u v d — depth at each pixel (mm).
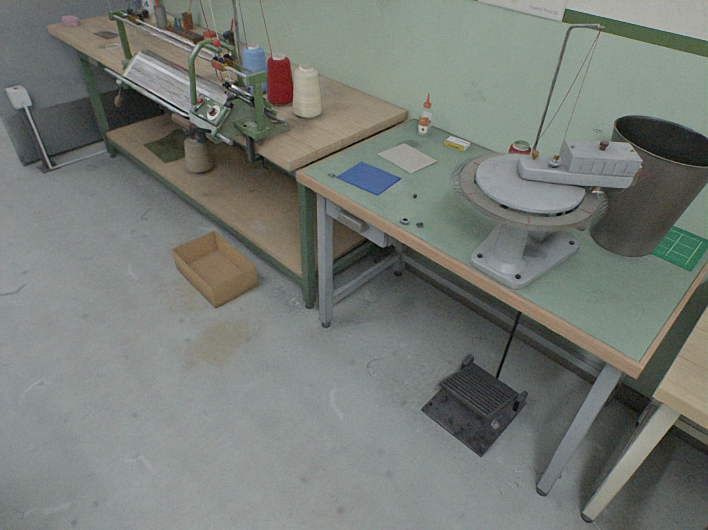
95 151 3128
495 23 1549
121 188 2824
